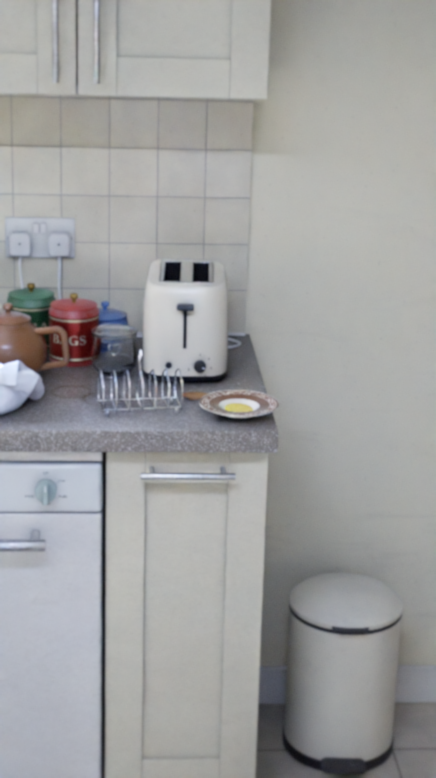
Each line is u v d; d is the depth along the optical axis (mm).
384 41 2863
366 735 3031
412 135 2927
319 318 3039
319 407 3103
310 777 3033
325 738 3029
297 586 3084
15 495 2480
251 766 2704
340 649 2957
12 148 2874
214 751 2698
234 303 3006
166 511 2536
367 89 2892
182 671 2639
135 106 2863
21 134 2866
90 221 2931
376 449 3143
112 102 2857
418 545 3224
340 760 3020
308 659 2999
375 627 2949
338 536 3204
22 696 2612
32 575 2537
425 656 3315
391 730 3103
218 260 2974
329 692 2993
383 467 3157
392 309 3043
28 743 2644
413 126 2921
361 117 2909
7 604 2551
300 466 3144
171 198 2926
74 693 2617
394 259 3008
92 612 2567
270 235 2975
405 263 3012
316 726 3030
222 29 2530
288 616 3260
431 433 3139
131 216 2933
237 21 2520
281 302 3022
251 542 2557
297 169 2934
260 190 2943
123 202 2923
